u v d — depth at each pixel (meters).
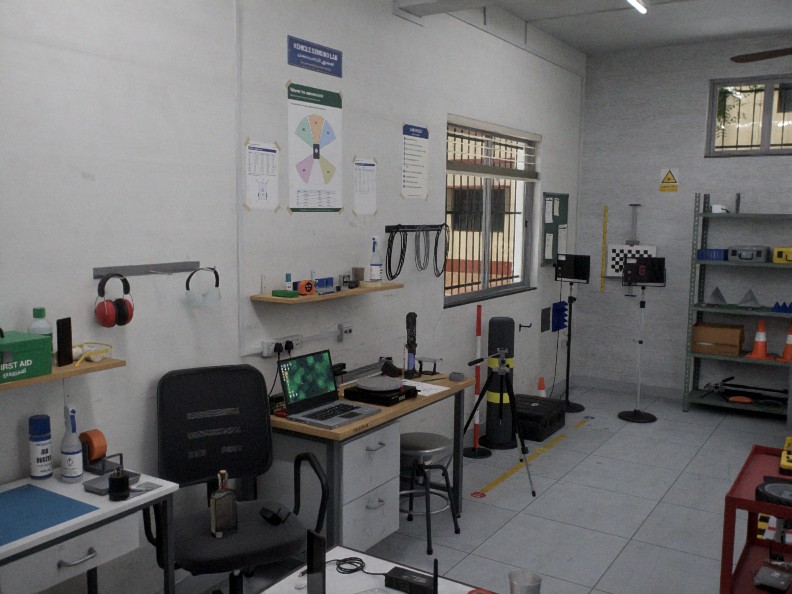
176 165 2.957
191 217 3.040
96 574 2.689
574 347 7.137
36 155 2.468
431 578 1.716
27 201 2.453
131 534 2.311
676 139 6.476
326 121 3.725
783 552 2.561
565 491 4.438
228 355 3.274
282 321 3.558
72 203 2.589
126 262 2.793
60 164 2.541
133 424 2.874
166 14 2.865
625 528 3.929
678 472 4.788
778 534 3.089
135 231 2.816
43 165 2.491
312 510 3.170
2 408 2.434
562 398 6.656
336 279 3.892
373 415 3.225
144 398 2.909
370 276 3.943
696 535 3.856
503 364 4.542
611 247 6.822
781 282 6.146
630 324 6.837
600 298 6.963
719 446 5.335
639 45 6.417
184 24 2.940
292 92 3.498
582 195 6.963
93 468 2.510
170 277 2.972
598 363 7.032
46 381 2.305
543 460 4.987
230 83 3.167
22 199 2.439
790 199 6.055
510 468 4.824
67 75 2.540
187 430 2.917
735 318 6.358
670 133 6.497
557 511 4.140
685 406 6.430
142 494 2.337
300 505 3.204
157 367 2.951
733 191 6.274
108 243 2.722
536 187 6.147
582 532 3.873
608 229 6.863
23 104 2.419
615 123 6.740
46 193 2.507
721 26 5.751
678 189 6.505
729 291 6.363
